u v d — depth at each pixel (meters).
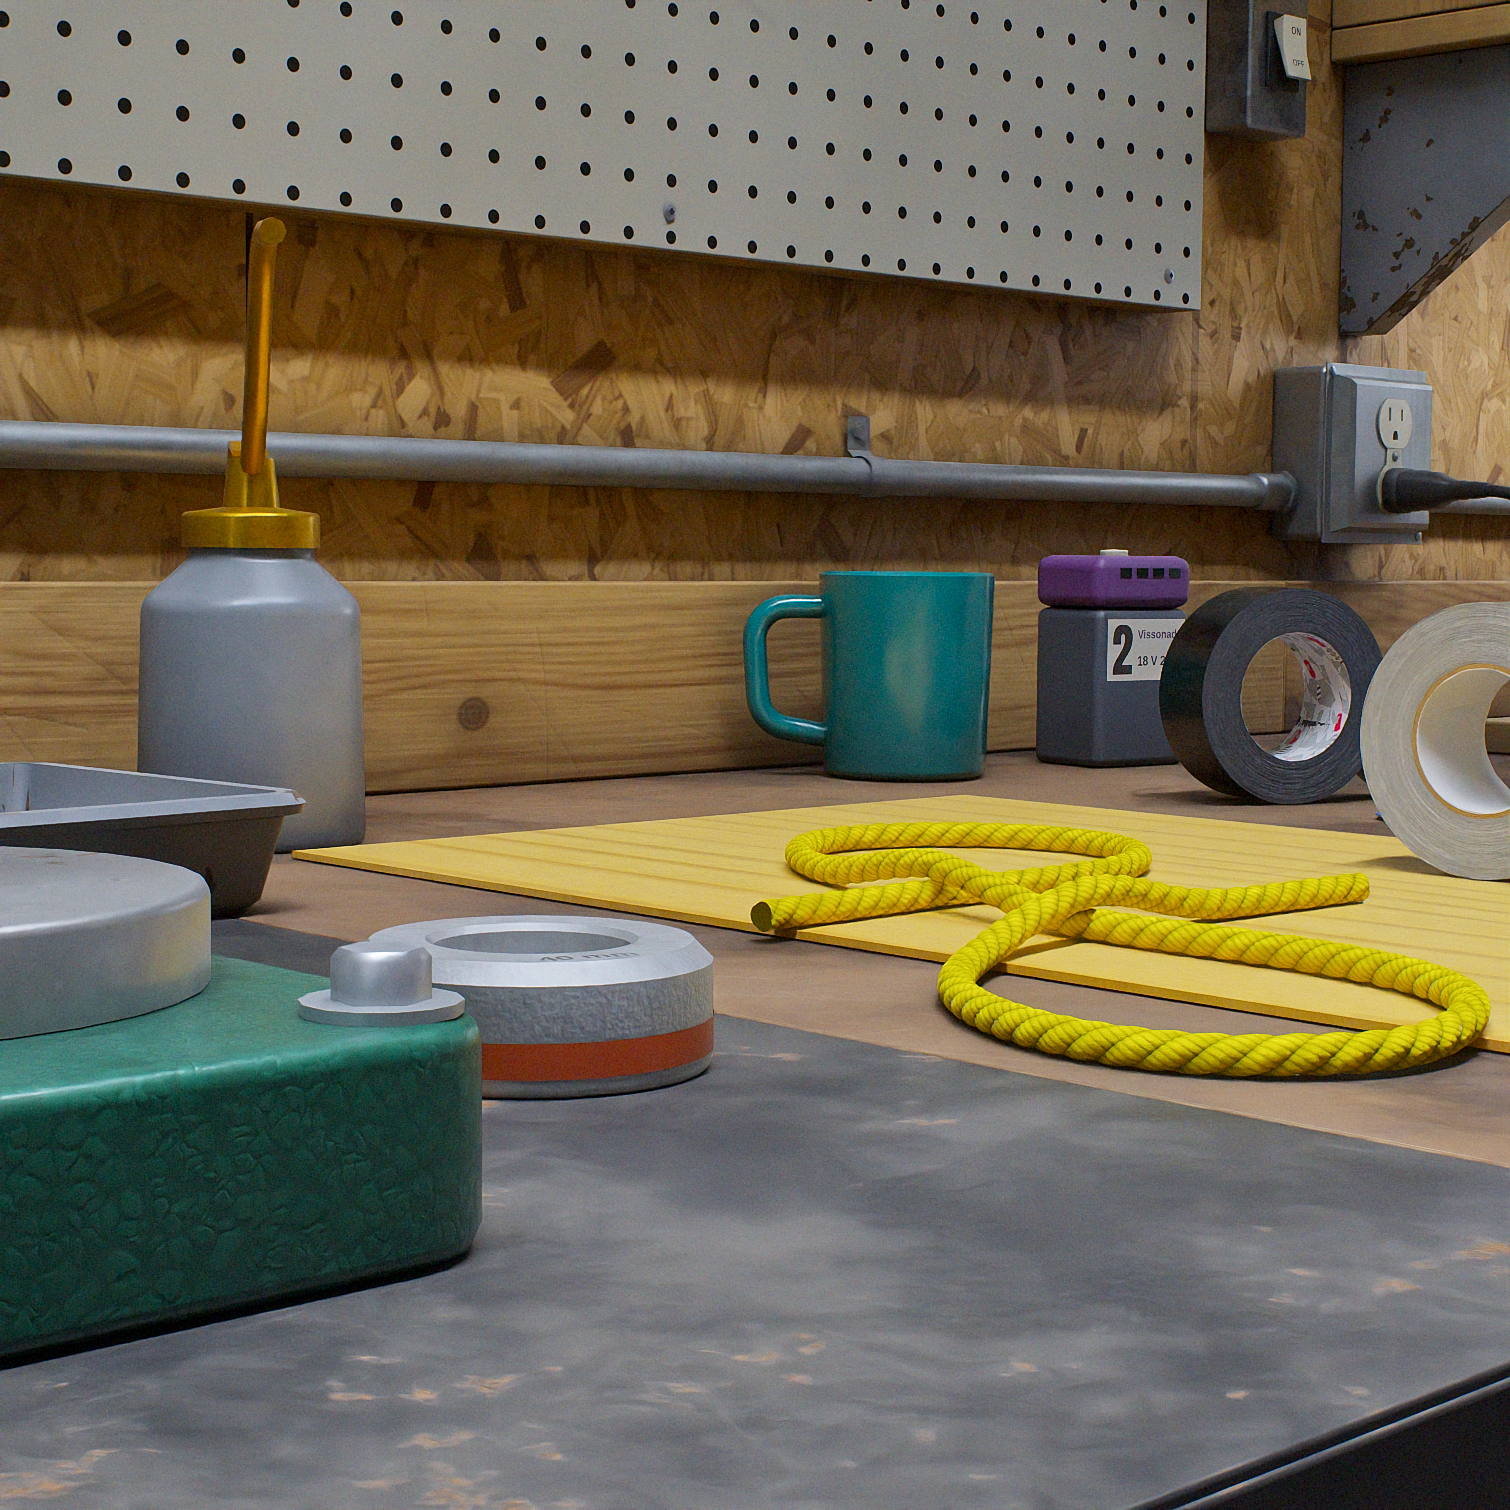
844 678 1.219
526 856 0.884
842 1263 0.395
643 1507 0.294
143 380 1.059
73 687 1.022
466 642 1.152
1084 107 1.402
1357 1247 0.407
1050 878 0.793
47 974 0.376
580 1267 0.392
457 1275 0.386
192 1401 0.328
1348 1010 0.602
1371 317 1.606
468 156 1.127
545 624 1.181
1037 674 1.334
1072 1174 0.453
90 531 1.047
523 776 1.178
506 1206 0.427
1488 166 1.545
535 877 0.828
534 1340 0.355
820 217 1.273
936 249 1.330
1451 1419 0.339
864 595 1.208
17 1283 0.340
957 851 0.913
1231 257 1.546
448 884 0.832
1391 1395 0.336
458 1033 0.390
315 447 1.094
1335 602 1.128
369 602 1.115
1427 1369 0.346
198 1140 0.357
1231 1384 0.339
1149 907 0.723
